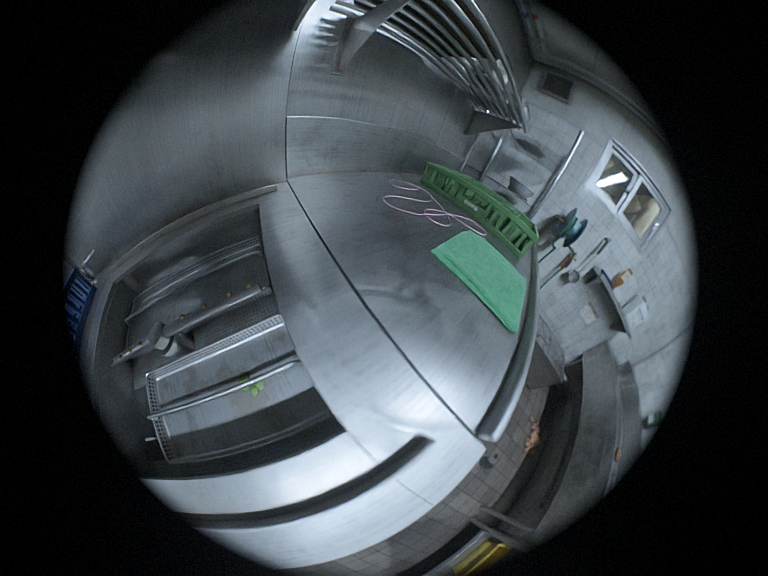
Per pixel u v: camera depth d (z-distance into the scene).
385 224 0.276
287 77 0.113
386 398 0.107
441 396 0.114
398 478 0.054
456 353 0.148
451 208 0.448
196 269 0.202
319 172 0.403
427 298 0.189
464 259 0.254
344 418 0.089
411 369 0.129
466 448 0.074
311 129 0.277
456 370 0.134
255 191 0.254
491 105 0.312
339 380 0.110
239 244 0.267
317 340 0.128
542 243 0.866
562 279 0.766
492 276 0.246
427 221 0.329
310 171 0.382
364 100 0.285
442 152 0.611
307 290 0.158
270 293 0.241
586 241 0.501
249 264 0.265
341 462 0.060
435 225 0.326
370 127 0.360
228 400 0.106
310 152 0.333
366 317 0.156
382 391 0.111
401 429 0.089
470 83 0.228
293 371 0.176
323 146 0.340
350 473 0.054
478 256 0.277
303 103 0.214
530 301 0.238
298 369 0.180
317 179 0.371
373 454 0.070
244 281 0.238
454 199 0.487
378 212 0.301
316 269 0.178
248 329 0.173
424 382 0.129
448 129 0.524
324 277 0.174
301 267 0.175
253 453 0.069
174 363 0.076
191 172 0.128
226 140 0.147
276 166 0.285
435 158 0.625
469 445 0.076
